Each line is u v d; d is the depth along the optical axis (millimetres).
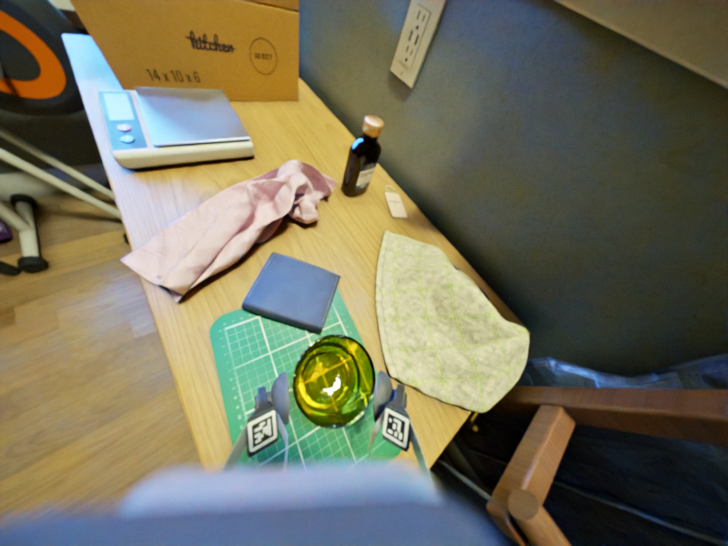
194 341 243
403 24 367
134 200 308
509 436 419
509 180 335
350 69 499
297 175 327
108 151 337
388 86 438
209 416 215
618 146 239
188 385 223
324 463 218
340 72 528
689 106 198
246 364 242
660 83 205
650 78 208
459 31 310
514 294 401
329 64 547
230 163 392
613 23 203
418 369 283
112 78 421
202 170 367
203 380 228
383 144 510
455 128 367
